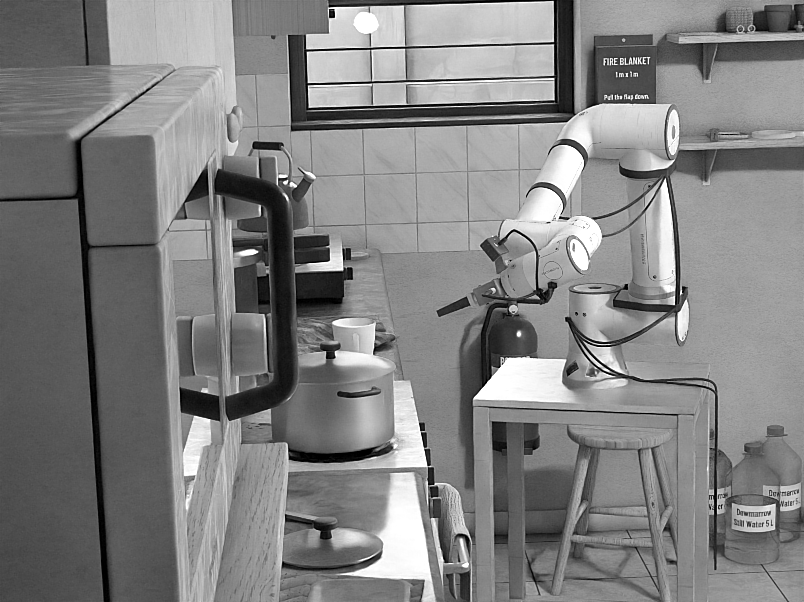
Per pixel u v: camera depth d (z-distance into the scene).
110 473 0.682
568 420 3.658
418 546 2.475
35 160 0.656
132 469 0.682
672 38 4.888
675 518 4.878
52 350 0.671
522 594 4.148
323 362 2.933
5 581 0.689
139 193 0.661
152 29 1.451
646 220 3.611
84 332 0.670
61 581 0.690
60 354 0.672
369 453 3.029
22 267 0.664
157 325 0.671
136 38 1.328
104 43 1.167
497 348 4.983
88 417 0.677
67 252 0.664
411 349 5.126
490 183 5.040
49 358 0.672
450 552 3.113
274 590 0.924
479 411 3.703
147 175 0.659
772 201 5.087
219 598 0.914
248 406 1.000
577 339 3.746
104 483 0.683
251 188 0.975
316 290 4.235
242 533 1.017
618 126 3.546
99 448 0.696
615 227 5.081
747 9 4.891
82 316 0.669
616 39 4.970
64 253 0.664
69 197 0.663
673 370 3.905
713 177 5.065
